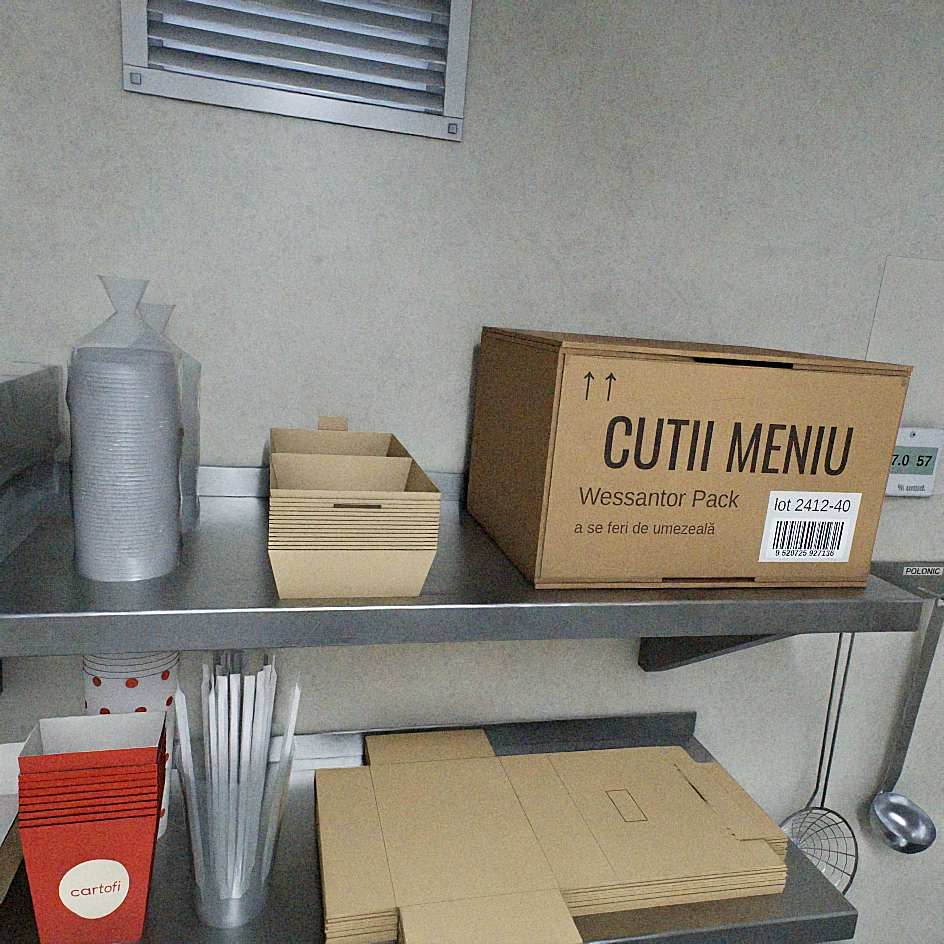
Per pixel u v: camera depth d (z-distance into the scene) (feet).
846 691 3.379
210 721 1.952
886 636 3.361
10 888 2.148
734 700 3.246
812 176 2.784
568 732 3.059
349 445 2.413
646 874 2.244
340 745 2.830
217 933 2.047
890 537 3.244
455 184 2.490
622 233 2.662
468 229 2.532
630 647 3.062
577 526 1.907
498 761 2.720
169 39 2.204
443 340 2.597
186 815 2.474
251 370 2.469
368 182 2.425
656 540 1.971
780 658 3.253
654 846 2.363
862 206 2.859
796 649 3.262
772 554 2.067
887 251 2.928
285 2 2.270
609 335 2.737
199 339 2.411
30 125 2.181
